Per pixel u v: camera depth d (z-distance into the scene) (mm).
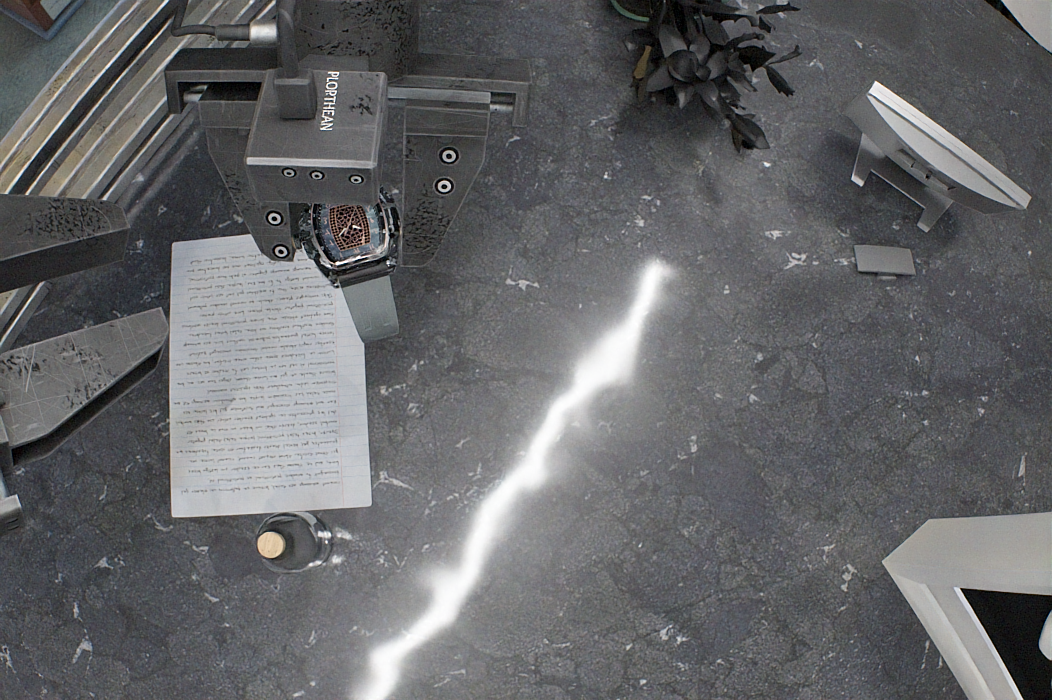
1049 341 606
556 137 627
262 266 601
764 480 579
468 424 582
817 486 579
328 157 248
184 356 586
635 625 557
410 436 580
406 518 568
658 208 618
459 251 607
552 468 578
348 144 251
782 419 588
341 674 546
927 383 596
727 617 559
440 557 564
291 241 365
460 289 602
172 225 607
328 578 559
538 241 610
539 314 599
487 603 558
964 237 621
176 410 578
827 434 587
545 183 619
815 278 610
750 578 565
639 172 623
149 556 558
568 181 620
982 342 604
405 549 564
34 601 547
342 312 595
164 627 548
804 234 617
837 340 601
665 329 599
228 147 331
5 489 243
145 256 602
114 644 544
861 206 623
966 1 672
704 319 601
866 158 629
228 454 573
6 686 532
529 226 612
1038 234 625
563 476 577
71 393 265
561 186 619
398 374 588
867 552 570
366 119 256
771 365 596
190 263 600
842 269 612
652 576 564
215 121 316
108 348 278
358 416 581
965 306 609
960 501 579
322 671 546
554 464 578
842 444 585
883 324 604
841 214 621
